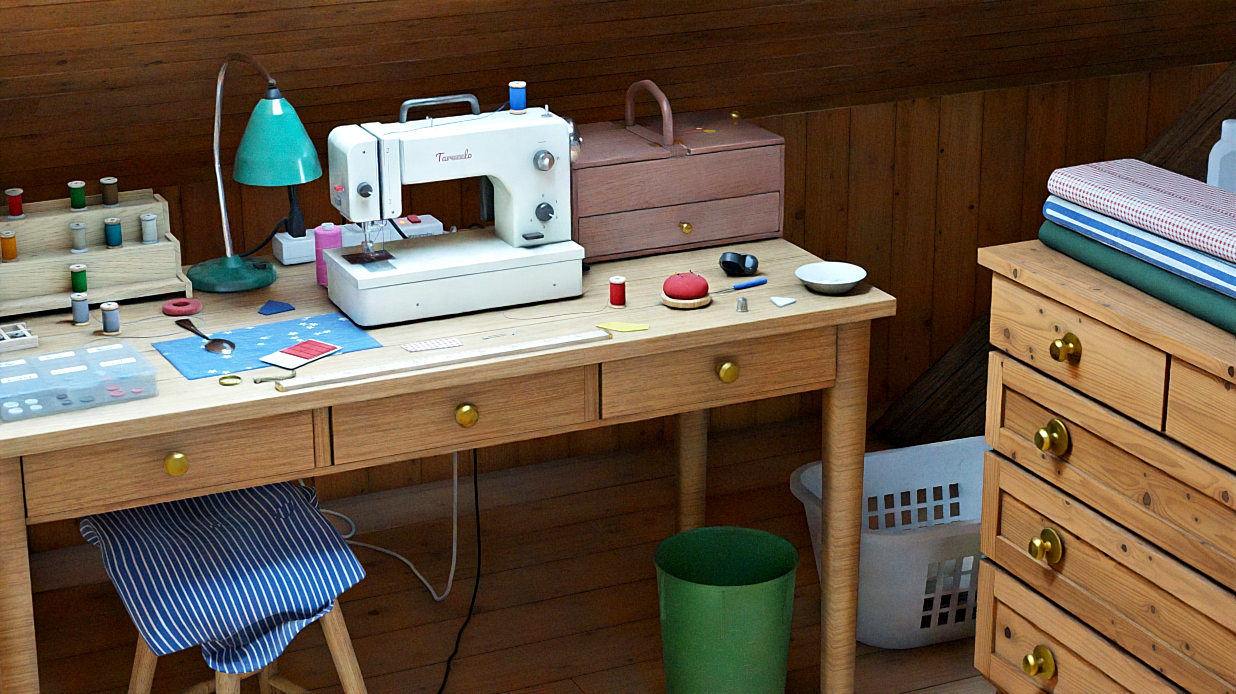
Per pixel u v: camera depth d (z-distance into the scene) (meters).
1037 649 3.472
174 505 3.315
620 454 4.852
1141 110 5.204
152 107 3.830
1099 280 3.282
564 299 3.445
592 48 4.069
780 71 4.488
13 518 2.979
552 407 3.278
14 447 2.921
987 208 5.103
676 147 3.635
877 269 5.026
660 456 4.839
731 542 3.818
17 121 3.743
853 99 4.819
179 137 4.018
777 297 3.429
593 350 3.240
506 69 4.072
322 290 3.497
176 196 4.297
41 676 3.904
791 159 4.847
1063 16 4.580
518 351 3.205
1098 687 3.354
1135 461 3.188
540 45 3.985
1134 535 3.224
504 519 4.528
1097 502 3.273
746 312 3.378
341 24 3.649
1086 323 3.234
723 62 4.343
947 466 4.224
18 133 3.802
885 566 3.880
